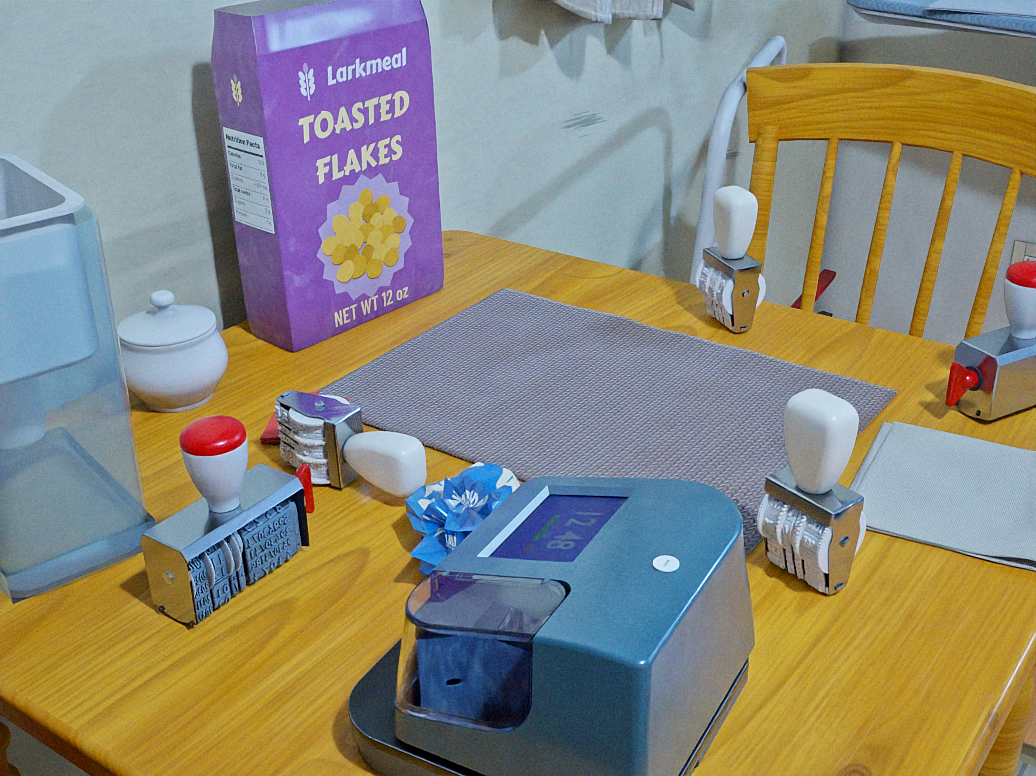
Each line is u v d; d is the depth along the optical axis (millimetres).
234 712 676
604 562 584
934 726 654
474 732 578
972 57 2127
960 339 2344
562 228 1624
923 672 692
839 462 719
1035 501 833
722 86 1901
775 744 645
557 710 546
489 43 1395
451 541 757
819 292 1792
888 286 2389
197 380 969
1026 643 713
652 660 518
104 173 1017
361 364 1061
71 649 727
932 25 1824
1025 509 827
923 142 1382
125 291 1065
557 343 1085
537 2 1450
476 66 1386
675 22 1730
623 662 517
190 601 728
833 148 1434
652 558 581
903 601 750
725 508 617
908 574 774
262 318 1095
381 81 1065
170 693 691
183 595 730
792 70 1413
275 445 939
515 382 1017
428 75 1106
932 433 921
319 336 1100
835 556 738
